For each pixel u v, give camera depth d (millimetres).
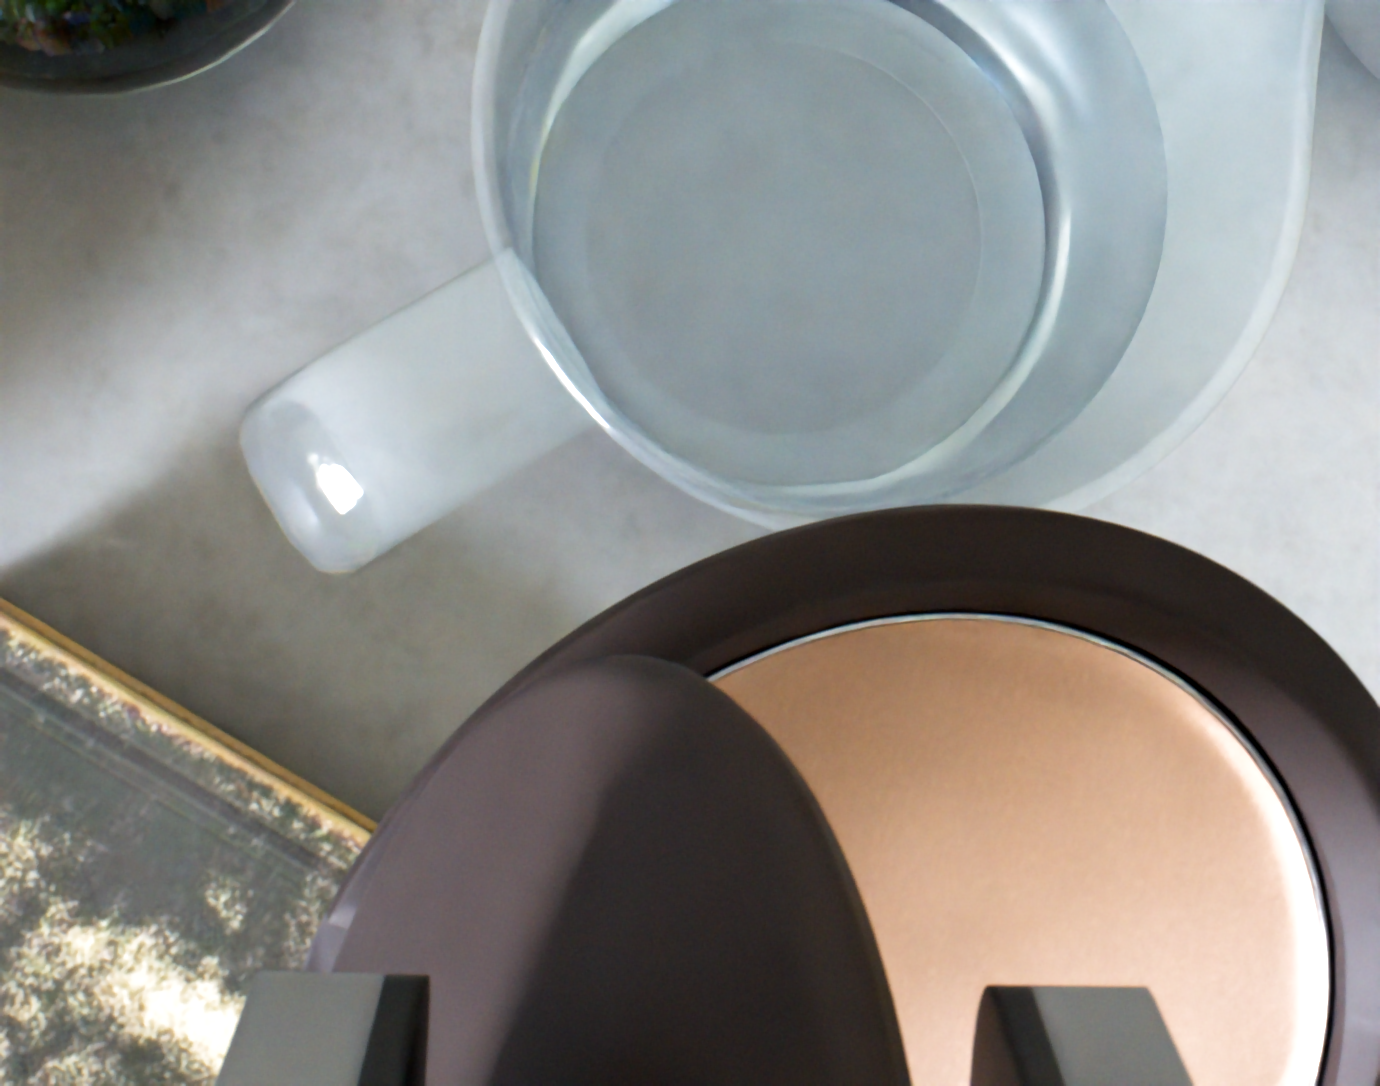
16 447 369
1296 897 168
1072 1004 105
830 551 147
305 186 387
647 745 111
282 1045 95
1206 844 165
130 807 344
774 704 152
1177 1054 101
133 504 372
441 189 392
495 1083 110
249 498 376
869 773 155
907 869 157
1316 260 426
